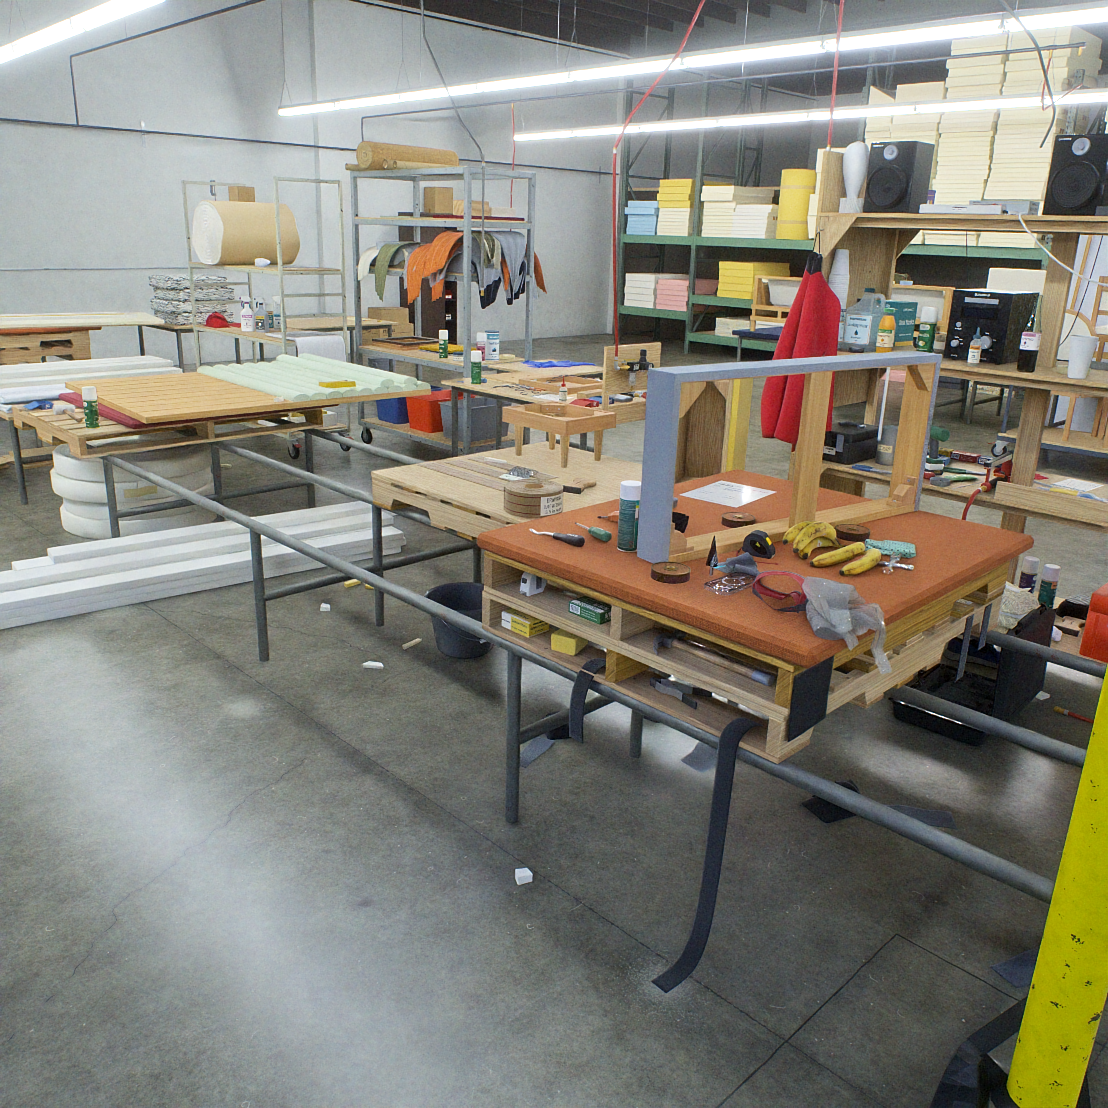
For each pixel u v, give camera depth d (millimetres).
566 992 2276
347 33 12561
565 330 16686
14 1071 2009
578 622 2534
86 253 11019
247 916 2492
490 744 3370
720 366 2508
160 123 11226
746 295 13918
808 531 2599
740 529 2769
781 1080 2051
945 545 2764
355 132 12996
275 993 2244
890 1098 2014
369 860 2731
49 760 3179
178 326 8586
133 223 11296
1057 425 8655
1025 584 4187
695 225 14219
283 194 12503
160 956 2345
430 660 4011
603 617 2525
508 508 3469
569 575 2502
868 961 2400
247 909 2518
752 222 13510
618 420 5441
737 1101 1998
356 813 2948
